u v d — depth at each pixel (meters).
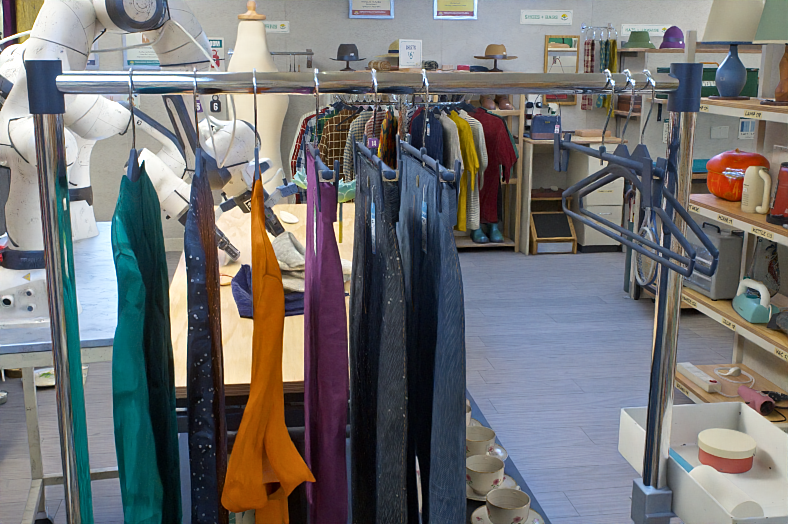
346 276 2.074
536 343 4.852
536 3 7.018
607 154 1.074
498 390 4.174
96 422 3.786
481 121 4.868
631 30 7.170
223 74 1.001
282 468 0.857
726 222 3.555
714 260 0.927
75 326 1.039
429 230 1.013
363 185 1.126
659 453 1.182
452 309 0.898
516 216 6.995
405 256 1.210
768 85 3.916
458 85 1.037
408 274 1.201
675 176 1.101
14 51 2.131
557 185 7.377
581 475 3.339
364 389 1.142
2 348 1.602
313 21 6.800
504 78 1.045
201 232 0.942
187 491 1.896
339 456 0.968
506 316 5.346
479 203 4.974
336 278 0.915
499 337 4.951
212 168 1.925
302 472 0.866
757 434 1.348
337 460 0.963
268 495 0.861
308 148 1.176
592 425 3.788
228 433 1.424
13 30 4.276
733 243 3.693
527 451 3.537
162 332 1.219
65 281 1.020
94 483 3.253
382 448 0.955
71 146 1.648
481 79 1.041
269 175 3.236
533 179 7.335
